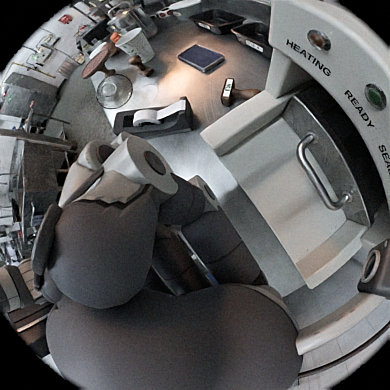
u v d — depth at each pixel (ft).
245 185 0.758
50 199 3.153
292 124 0.637
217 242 0.215
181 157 0.892
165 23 0.871
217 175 0.852
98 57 0.714
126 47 0.643
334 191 0.630
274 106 0.529
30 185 2.197
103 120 4.469
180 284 0.232
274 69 0.358
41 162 2.845
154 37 0.905
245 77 0.774
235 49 0.762
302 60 0.206
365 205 0.402
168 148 0.908
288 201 0.713
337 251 0.508
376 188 0.405
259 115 0.546
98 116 4.544
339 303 1.508
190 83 0.855
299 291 2.801
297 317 2.042
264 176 0.735
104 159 0.181
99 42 1.089
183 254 0.252
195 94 0.853
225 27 0.659
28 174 2.196
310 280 0.521
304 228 0.697
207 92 0.836
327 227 0.662
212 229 0.217
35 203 2.568
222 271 0.214
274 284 0.804
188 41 0.834
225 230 0.223
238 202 0.835
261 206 0.746
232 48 0.766
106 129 4.428
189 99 0.863
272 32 0.184
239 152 0.755
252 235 0.826
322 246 0.640
